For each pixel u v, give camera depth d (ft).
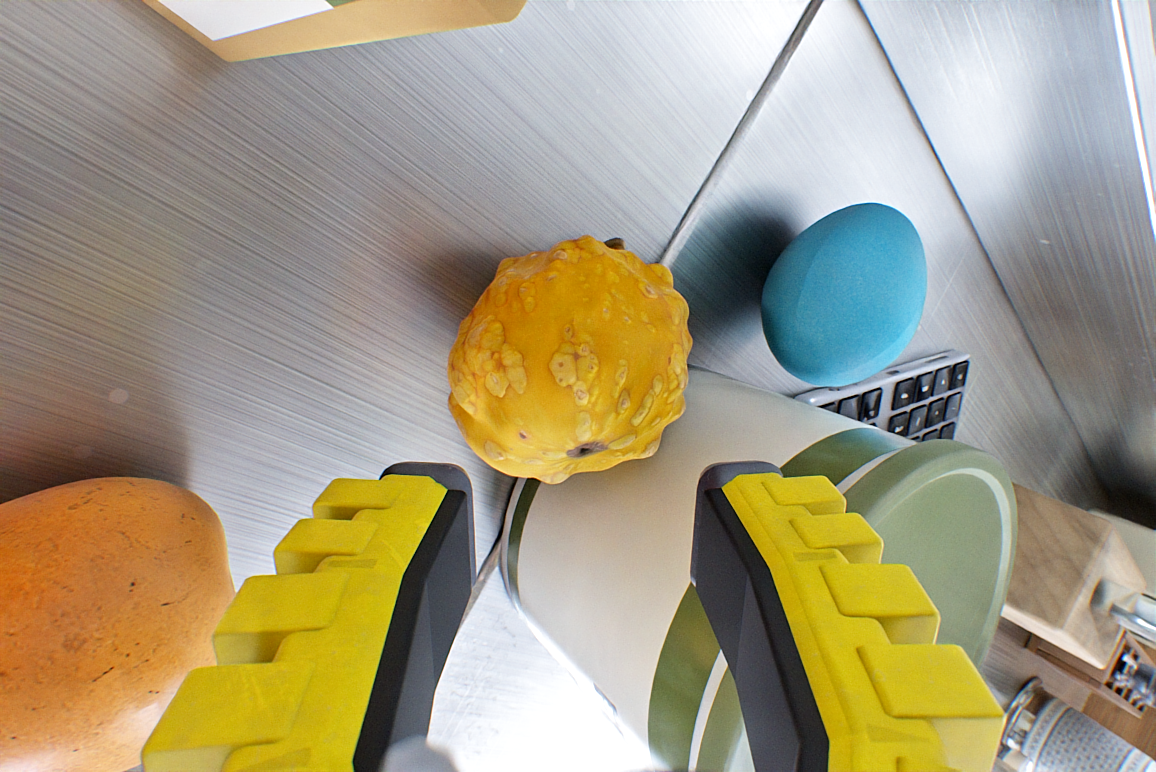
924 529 0.606
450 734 0.837
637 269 0.616
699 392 0.755
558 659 0.753
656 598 0.596
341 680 0.221
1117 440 1.847
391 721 0.214
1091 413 1.769
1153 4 0.843
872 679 0.229
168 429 0.559
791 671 0.239
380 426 0.670
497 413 0.538
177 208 0.521
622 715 0.637
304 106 0.553
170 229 0.522
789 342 0.852
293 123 0.552
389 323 0.647
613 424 0.539
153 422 0.551
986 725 0.218
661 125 0.774
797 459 0.615
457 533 0.327
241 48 0.445
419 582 0.276
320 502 0.314
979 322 1.393
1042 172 1.021
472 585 0.369
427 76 0.605
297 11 0.310
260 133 0.540
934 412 1.295
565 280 0.555
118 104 0.484
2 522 0.426
